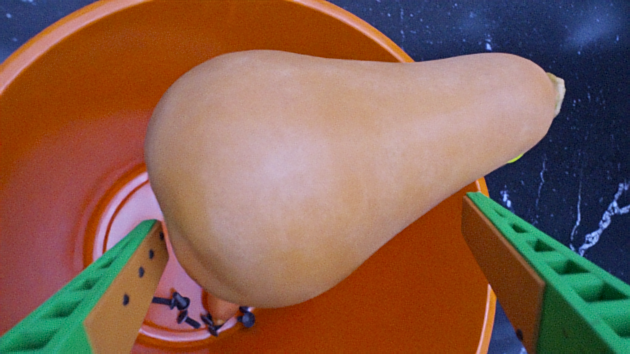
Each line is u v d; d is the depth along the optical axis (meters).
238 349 0.415
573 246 0.661
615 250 0.693
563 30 0.715
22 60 0.178
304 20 0.242
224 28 0.246
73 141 0.269
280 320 0.422
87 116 0.261
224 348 0.425
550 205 0.654
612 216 0.701
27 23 0.429
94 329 0.087
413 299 0.297
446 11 0.629
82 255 0.398
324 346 0.346
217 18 0.235
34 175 0.242
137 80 0.266
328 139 0.100
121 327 0.098
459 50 0.628
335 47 0.258
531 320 0.090
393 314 0.308
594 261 0.673
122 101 0.279
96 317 0.088
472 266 0.262
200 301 0.449
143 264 0.112
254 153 0.095
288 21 0.243
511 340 0.595
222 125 0.096
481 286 0.254
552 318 0.083
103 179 0.380
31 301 0.259
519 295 0.095
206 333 0.450
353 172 0.102
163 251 0.127
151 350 0.407
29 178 0.238
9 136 0.197
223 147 0.095
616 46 0.760
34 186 0.249
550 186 0.659
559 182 0.667
